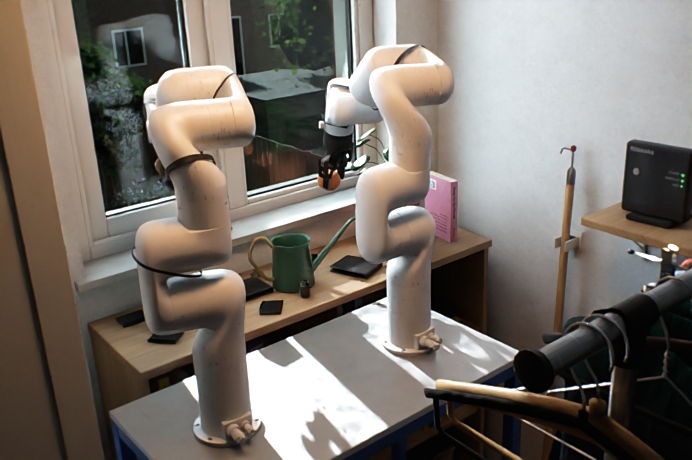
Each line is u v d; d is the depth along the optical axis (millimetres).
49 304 1209
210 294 1300
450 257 2169
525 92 2150
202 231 1256
